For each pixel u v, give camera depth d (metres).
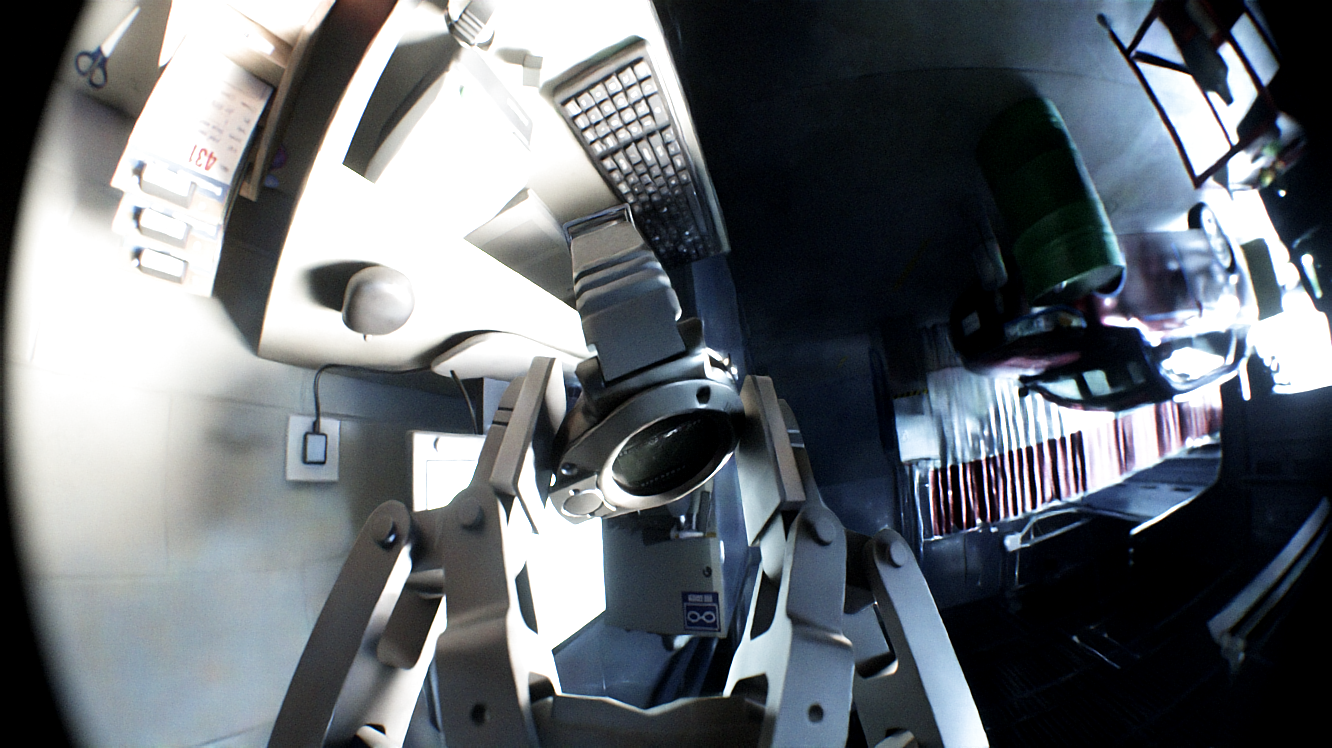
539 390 0.074
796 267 2.630
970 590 5.924
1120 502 3.142
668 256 0.647
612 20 0.244
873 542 0.057
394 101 0.247
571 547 0.471
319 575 0.295
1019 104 0.860
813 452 8.056
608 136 0.363
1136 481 3.286
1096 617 2.790
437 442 0.284
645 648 1.268
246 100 0.099
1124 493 3.288
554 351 0.415
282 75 0.116
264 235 0.244
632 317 0.070
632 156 0.401
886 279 2.870
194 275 0.106
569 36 0.252
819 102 1.170
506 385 0.484
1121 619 2.256
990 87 0.862
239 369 0.218
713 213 0.568
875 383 4.423
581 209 0.517
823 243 2.287
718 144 1.421
